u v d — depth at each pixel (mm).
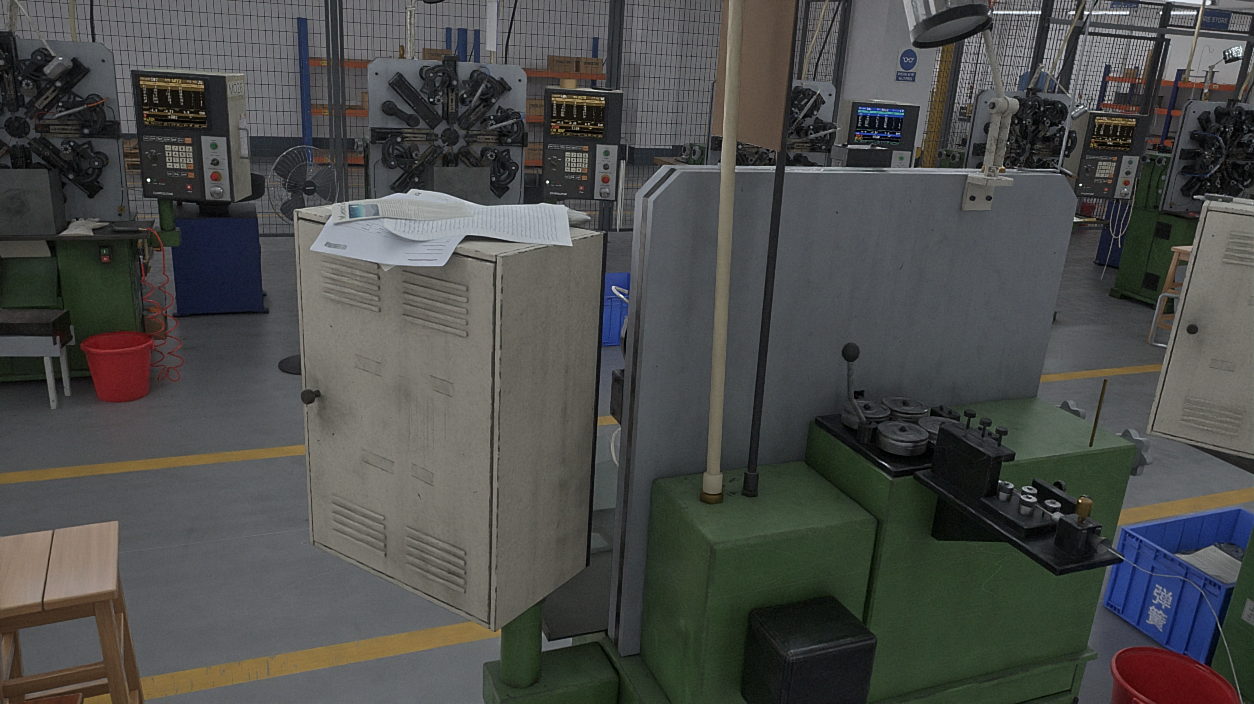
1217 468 4691
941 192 1642
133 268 4829
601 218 8790
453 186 5052
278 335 5706
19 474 3839
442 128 5249
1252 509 4269
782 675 1371
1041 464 1596
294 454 4175
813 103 6063
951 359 1773
